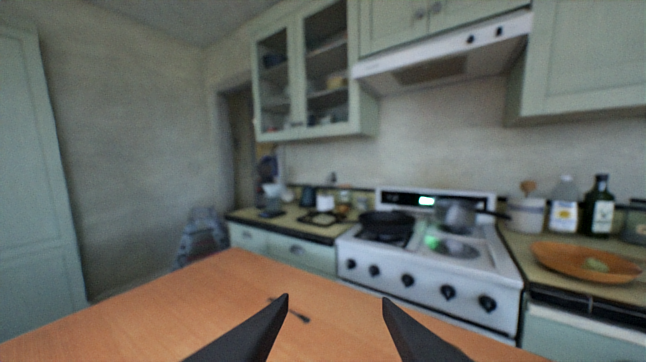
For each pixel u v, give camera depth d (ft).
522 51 2.543
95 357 1.524
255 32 4.695
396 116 4.290
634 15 1.993
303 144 5.718
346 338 1.616
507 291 2.011
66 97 5.150
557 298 1.755
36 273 4.246
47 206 4.314
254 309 1.955
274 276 2.494
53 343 1.657
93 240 5.645
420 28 2.929
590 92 2.172
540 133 3.176
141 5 5.488
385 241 2.928
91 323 1.848
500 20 2.292
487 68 3.116
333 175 5.189
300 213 4.422
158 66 6.657
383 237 3.060
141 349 1.575
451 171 3.871
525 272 2.035
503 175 3.471
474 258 2.396
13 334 4.067
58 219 4.424
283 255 3.741
